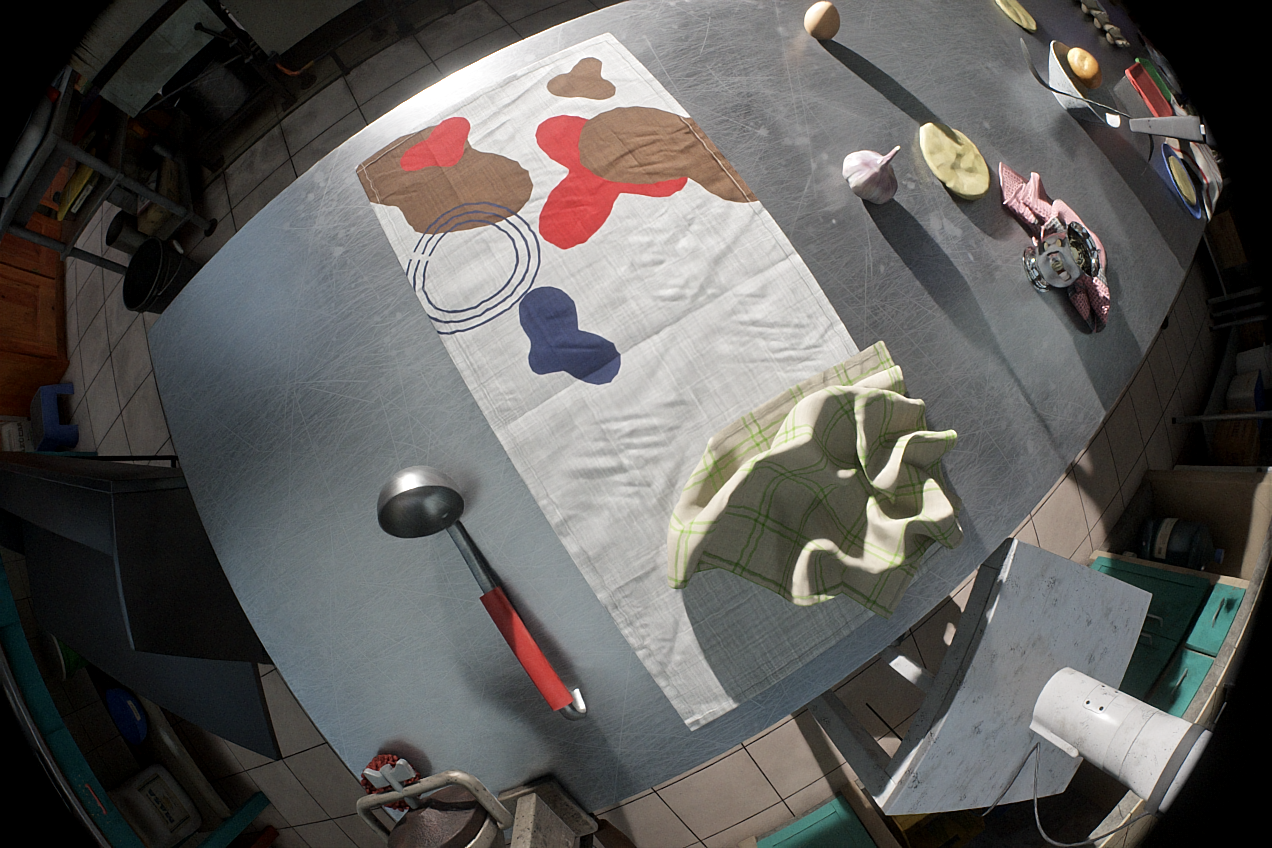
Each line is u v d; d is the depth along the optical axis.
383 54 1.333
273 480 0.388
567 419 0.386
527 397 0.386
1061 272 0.335
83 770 0.537
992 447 0.384
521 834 0.312
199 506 0.387
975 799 0.368
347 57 1.336
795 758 1.255
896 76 0.397
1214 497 0.817
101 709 1.030
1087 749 0.260
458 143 0.394
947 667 0.411
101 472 0.367
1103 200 0.392
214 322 0.393
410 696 0.381
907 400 0.365
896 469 0.351
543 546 0.385
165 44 0.659
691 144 0.392
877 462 0.370
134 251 1.120
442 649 0.383
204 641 0.427
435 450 0.387
